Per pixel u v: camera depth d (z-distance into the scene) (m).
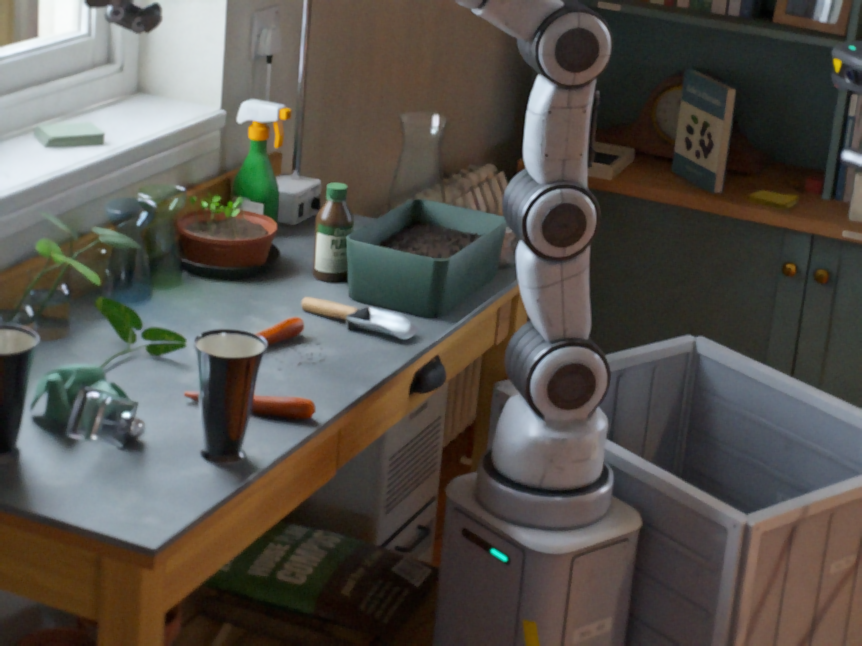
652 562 2.772
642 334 4.173
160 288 2.793
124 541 2.045
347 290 2.859
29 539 2.129
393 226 2.947
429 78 3.893
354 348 2.637
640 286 4.147
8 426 2.182
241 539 2.300
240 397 2.218
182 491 2.168
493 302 2.896
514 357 2.668
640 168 4.109
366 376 2.544
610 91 4.380
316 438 2.376
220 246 2.840
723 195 3.967
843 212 3.928
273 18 3.184
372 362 2.594
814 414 3.104
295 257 2.982
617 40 4.343
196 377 2.487
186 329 2.647
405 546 3.723
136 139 2.871
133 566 2.061
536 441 2.631
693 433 3.321
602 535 2.656
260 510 2.334
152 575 2.083
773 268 4.017
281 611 3.118
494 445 2.702
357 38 3.530
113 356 2.501
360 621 3.020
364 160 3.670
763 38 4.208
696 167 4.017
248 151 3.214
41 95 2.891
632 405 3.232
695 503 2.683
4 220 2.560
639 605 2.805
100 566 2.098
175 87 3.115
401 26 3.707
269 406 2.379
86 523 2.072
